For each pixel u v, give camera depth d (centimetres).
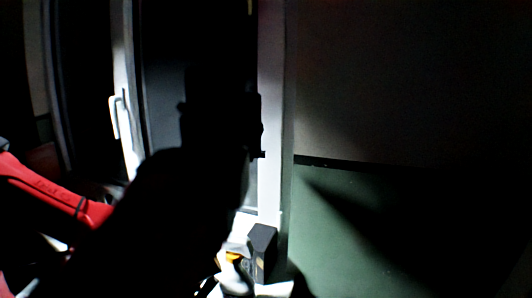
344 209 49.0
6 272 95.0
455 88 35.7
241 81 23.4
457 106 36.4
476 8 30.5
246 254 42.7
